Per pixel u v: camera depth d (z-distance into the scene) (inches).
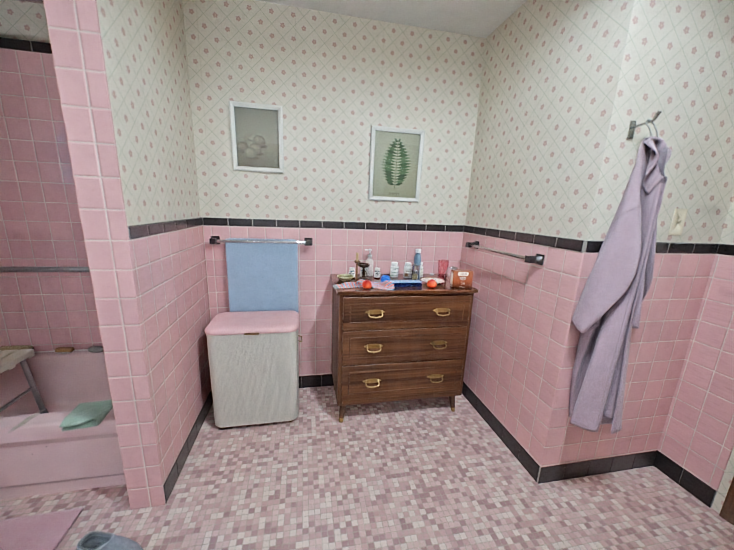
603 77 48.72
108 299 45.72
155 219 53.34
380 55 76.11
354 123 78.56
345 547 49.64
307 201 80.75
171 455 58.15
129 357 48.21
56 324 75.74
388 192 83.98
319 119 76.79
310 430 75.12
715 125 51.56
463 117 83.52
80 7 37.62
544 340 60.75
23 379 74.69
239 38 69.76
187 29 67.57
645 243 46.16
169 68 59.46
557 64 57.49
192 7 66.85
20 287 72.47
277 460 65.94
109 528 51.07
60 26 37.67
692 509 58.57
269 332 69.62
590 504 58.75
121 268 45.10
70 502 55.13
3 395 74.07
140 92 48.76
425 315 74.19
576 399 57.73
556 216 58.01
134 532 50.61
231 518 53.47
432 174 85.49
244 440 71.12
